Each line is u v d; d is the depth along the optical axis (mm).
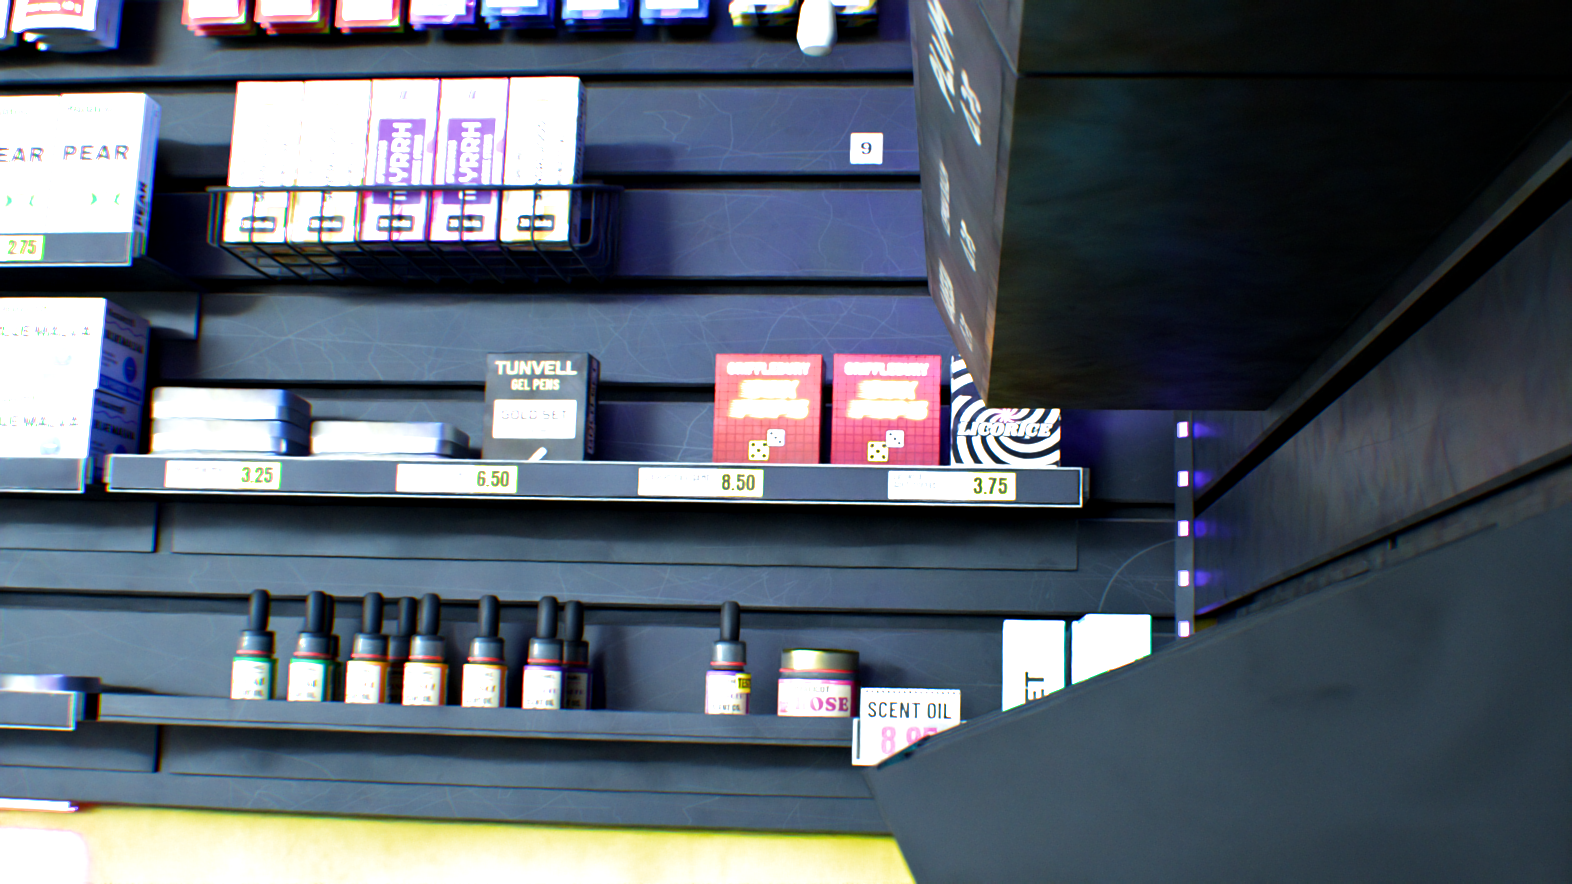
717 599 1105
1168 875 306
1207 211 507
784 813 1079
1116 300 617
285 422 1067
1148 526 1095
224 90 1205
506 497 1014
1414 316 614
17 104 1108
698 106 1162
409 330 1149
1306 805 307
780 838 1096
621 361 1136
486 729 995
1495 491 481
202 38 1196
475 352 1143
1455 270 524
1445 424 518
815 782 1077
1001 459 1042
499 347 1143
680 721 989
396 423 1053
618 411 1130
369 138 1065
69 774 1113
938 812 311
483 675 1022
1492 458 471
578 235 1069
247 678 1032
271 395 1063
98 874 1121
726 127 1158
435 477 1019
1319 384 711
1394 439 580
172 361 1157
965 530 1098
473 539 1118
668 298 1141
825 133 1153
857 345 1127
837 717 983
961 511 1078
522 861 1104
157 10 1202
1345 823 306
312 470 1024
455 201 1056
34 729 1116
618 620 1123
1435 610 311
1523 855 303
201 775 1107
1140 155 458
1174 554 1090
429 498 1076
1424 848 304
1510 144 441
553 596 1112
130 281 1134
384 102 1069
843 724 982
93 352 1076
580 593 1111
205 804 1104
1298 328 654
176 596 1145
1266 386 769
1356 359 656
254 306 1159
